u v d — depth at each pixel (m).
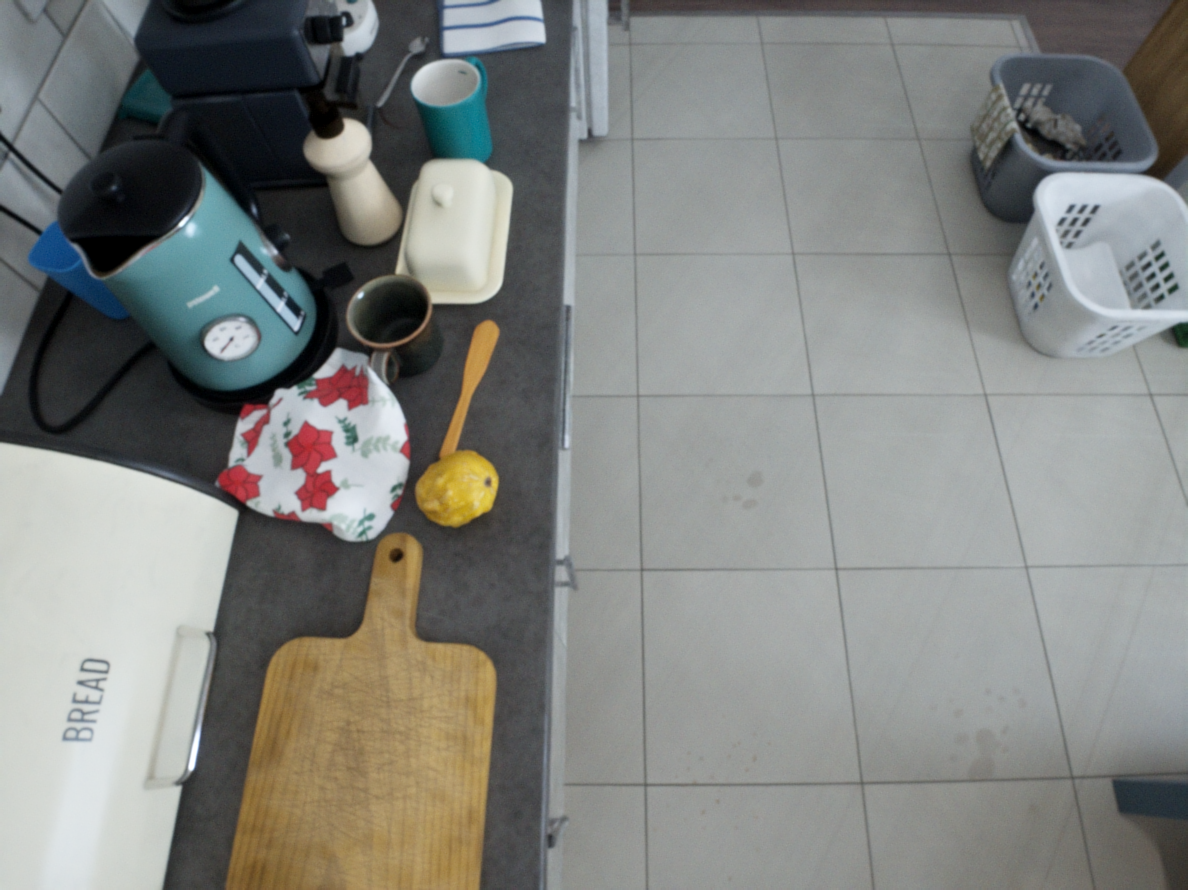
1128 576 1.501
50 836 0.435
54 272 0.634
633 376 1.727
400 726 0.543
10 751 0.431
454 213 0.695
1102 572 1.506
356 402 0.641
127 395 0.690
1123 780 1.303
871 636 1.464
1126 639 1.447
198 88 0.661
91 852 0.454
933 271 1.839
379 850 0.508
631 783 1.361
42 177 0.708
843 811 1.331
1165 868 1.271
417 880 0.500
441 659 0.564
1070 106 1.892
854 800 1.339
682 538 1.559
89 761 0.465
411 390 0.685
